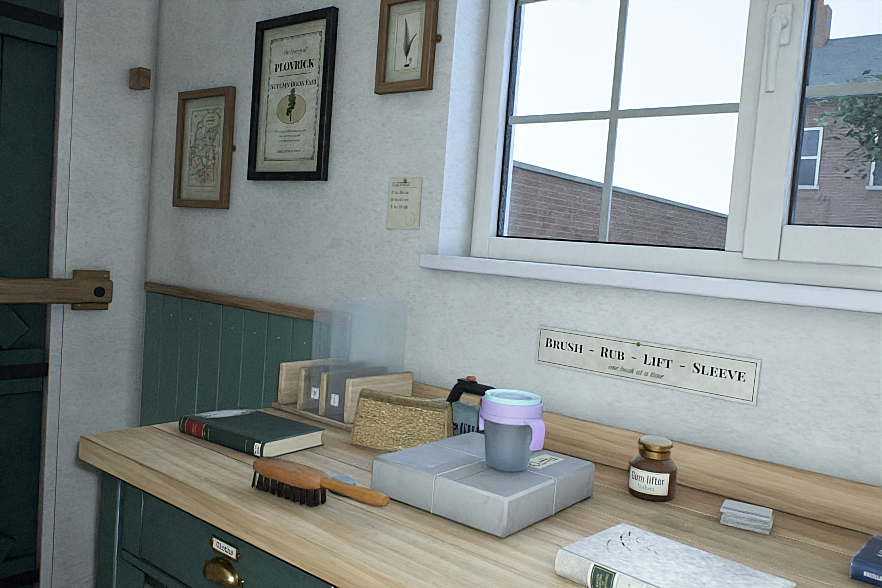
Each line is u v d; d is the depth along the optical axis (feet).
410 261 5.503
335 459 4.096
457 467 3.493
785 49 4.161
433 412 4.246
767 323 3.935
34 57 6.851
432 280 5.372
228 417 4.443
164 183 7.585
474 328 5.138
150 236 7.755
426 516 3.333
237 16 6.812
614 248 4.890
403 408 4.323
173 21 7.474
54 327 7.156
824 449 3.765
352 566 2.815
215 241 7.035
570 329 4.670
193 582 3.707
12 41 6.695
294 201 6.321
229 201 6.896
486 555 2.955
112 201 7.474
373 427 4.391
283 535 3.068
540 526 3.317
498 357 5.013
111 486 4.150
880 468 3.611
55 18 6.886
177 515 3.795
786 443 3.878
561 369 4.711
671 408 4.263
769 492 3.813
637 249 4.789
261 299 6.604
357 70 5.844
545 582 2.752
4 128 6.716
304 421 4.890
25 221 6.932
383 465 3.525
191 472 3.689
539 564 2.908
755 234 4.264
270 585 3.329
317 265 6.142
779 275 4.252
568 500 3.560
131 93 7.515
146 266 7.806
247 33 6.720
